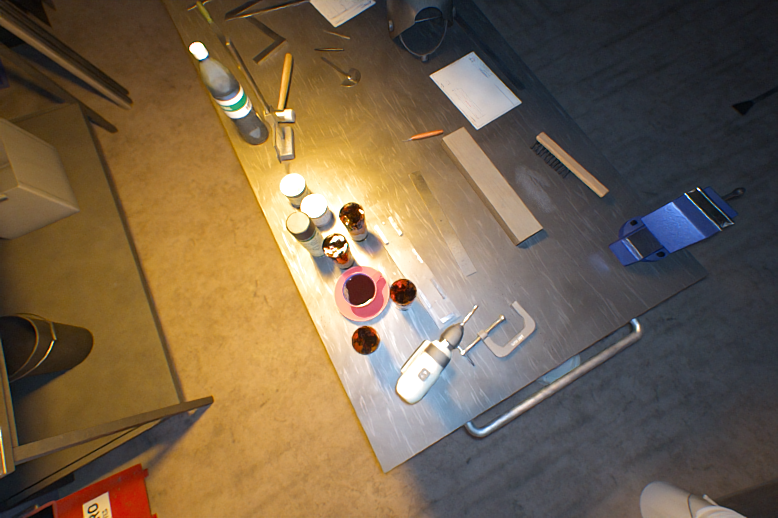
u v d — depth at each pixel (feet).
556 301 2.943
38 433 4.738
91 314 5.208
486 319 2.908
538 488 5.116
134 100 7.438
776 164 6.668
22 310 5.249
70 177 5.934
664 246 2.784
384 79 3.709
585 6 8.012
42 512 4.336
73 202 5.666
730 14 7.786
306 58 3.820
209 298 6.084
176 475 5.260
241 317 5.971
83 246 5.546
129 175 6.880
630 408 5.424
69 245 5.555
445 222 3.173
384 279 2.947
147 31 8.017
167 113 7.328
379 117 3.557
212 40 3.918
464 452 5.275
